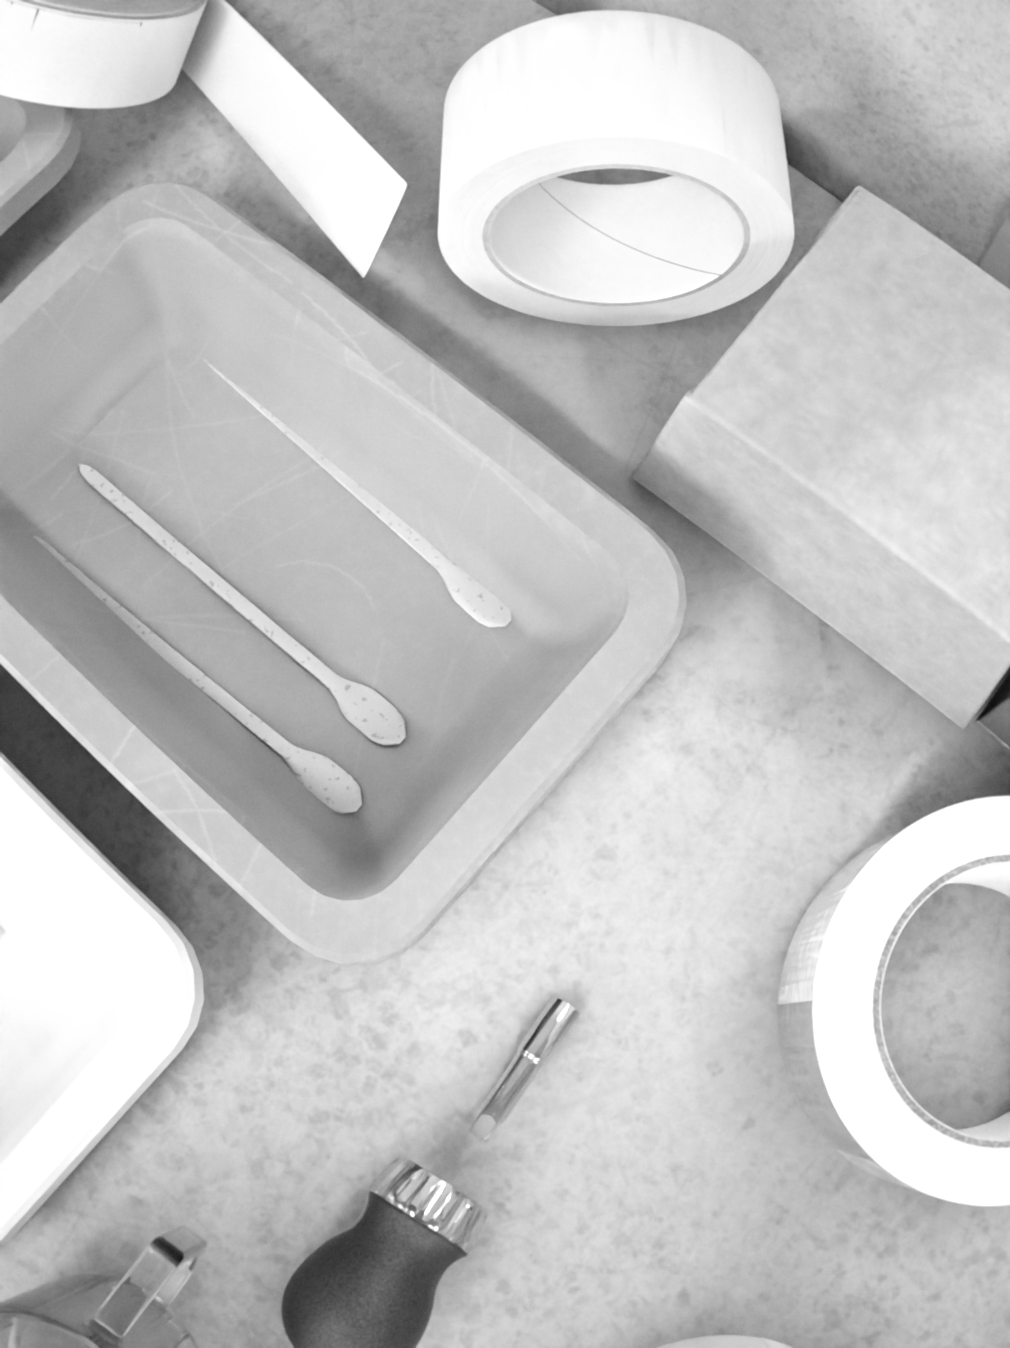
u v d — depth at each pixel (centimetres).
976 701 39.1
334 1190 37.9
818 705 41.6
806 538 38.7
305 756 40.5
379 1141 38.3
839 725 41.4
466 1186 37.9
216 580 42.0
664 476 41.6
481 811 36.2
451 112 38.9
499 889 40.2
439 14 48.6
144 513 42.6
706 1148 38.2
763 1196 37.8
